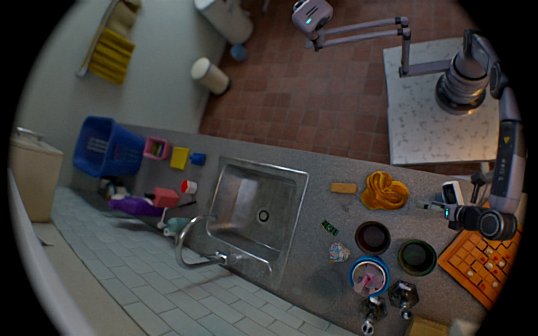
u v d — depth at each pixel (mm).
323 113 1927
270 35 2368
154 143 1465
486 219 359
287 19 2299
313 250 874
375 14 1839
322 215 881
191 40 2287
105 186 1659
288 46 2227
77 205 1281
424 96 931
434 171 1462
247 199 1262
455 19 1500
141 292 659
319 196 899
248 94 2365
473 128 819
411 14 1685
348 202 843
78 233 908
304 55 2118
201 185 1216
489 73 412
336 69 1936
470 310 592
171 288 739
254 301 814
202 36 2389
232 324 642
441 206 534
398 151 951
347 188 821
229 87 2462
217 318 648
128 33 1746
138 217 1443
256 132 2229
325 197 887
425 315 657
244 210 1259
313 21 535
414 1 1684
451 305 626
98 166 1619
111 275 691
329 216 867
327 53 2004
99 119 1421
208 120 2584
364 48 1844
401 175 771
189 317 613
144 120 2069
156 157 1385
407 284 693
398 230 747
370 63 1798
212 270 989
